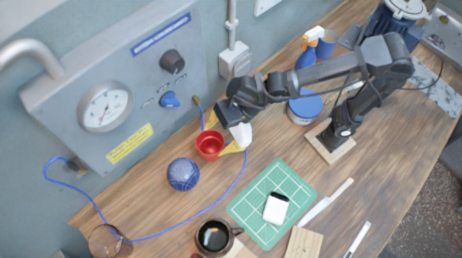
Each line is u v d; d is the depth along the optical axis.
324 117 0.972
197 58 0.601
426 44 1.142
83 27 0.418
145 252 0.757
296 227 0.777
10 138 0.437
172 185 0.738
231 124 0.682
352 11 1.255
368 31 1.035
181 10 0.472
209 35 0.678
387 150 0.913
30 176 0.529
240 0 0.671
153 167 0.880
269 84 0.654
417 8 0.882
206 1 0.588
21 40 0.321
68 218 0.735
